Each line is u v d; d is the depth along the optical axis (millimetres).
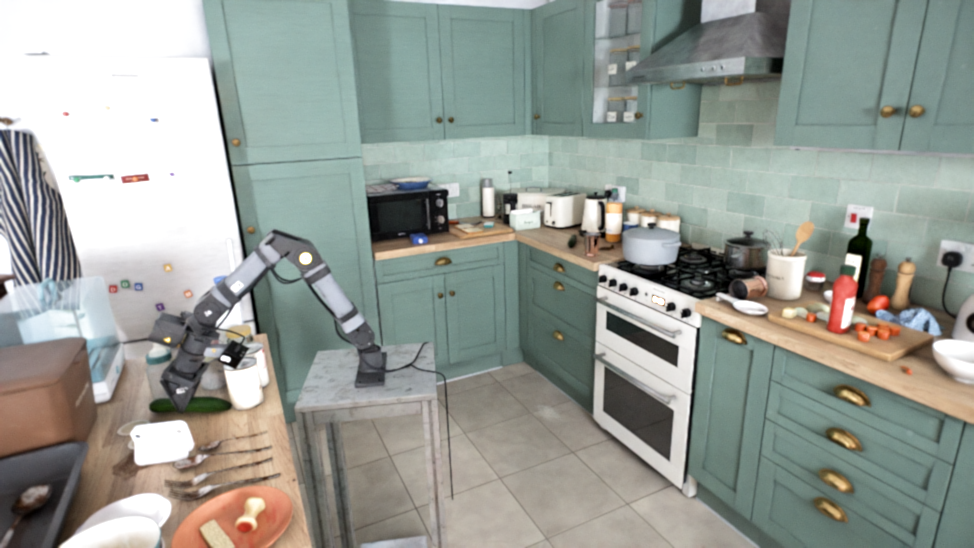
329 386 1375
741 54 1767
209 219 2322
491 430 2759
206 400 1286
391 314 2924
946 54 1395
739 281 1939
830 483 1578
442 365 3152
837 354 1492
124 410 1323
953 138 1409
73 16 2474
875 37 1542
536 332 3158
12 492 1040
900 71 1492
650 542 2021
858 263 1868
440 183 3468
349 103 2552
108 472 1091
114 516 937
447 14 2897
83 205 2113
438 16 2879
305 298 2701
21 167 2452
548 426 2778
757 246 2136
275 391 1390
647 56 2338
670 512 2166
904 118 1503
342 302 1344
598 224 2903
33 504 996
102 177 2117
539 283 3033
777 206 2244
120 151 2122
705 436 2040
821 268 2115
